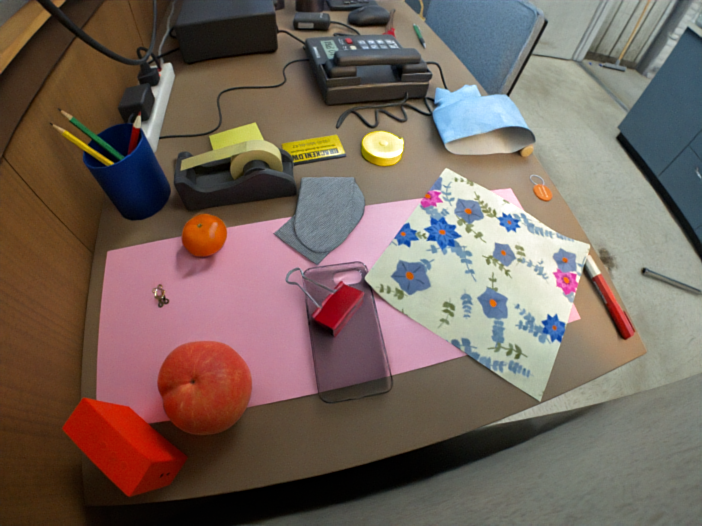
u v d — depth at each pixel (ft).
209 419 0.792
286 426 0.998
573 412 1.400
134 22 1.755
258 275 1.232
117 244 1.250
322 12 2.448
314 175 1.502
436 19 2.726
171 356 0.842
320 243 1.295
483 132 1.553
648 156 5.396
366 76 1.725
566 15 6.681
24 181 0.820
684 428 0.490
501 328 1.206
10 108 0.699
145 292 1.157
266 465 0.936
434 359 1.135
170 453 0.838
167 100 1.686
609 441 0.684
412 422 1.035
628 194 5.350
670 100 4.568
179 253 1.247
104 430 0.706
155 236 1.283
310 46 1.864
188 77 1.854
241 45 1.918
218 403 0.802
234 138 1.548
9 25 0.691
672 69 4.307
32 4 0.782
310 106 1.755
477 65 2.455
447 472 1.110
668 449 0.443
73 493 0.771
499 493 0.655
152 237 1.280
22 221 0.806
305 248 1.291
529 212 1.517
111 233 1.272
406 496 0.920
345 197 1.413
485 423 1.046
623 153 6.006
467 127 1.584
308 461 0.954
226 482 0.898
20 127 0.791
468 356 1.156
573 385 1.126
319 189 1.412
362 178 1.517
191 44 1.804
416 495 0.896
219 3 1.847
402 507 0.801
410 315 1.203
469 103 1.619
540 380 1.126
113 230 1.280
